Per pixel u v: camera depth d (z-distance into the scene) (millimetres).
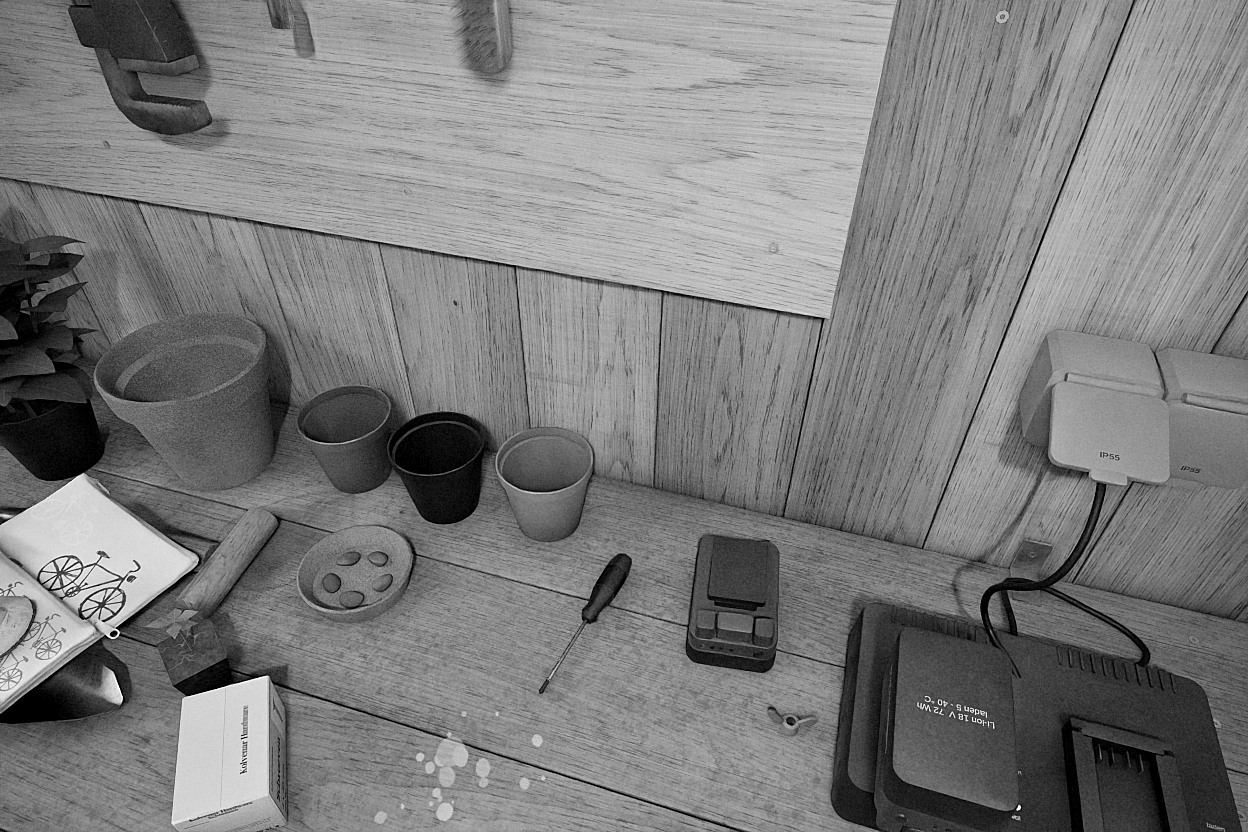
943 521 739
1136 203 520
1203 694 594
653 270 626
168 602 705
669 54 519
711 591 661
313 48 592
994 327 604
